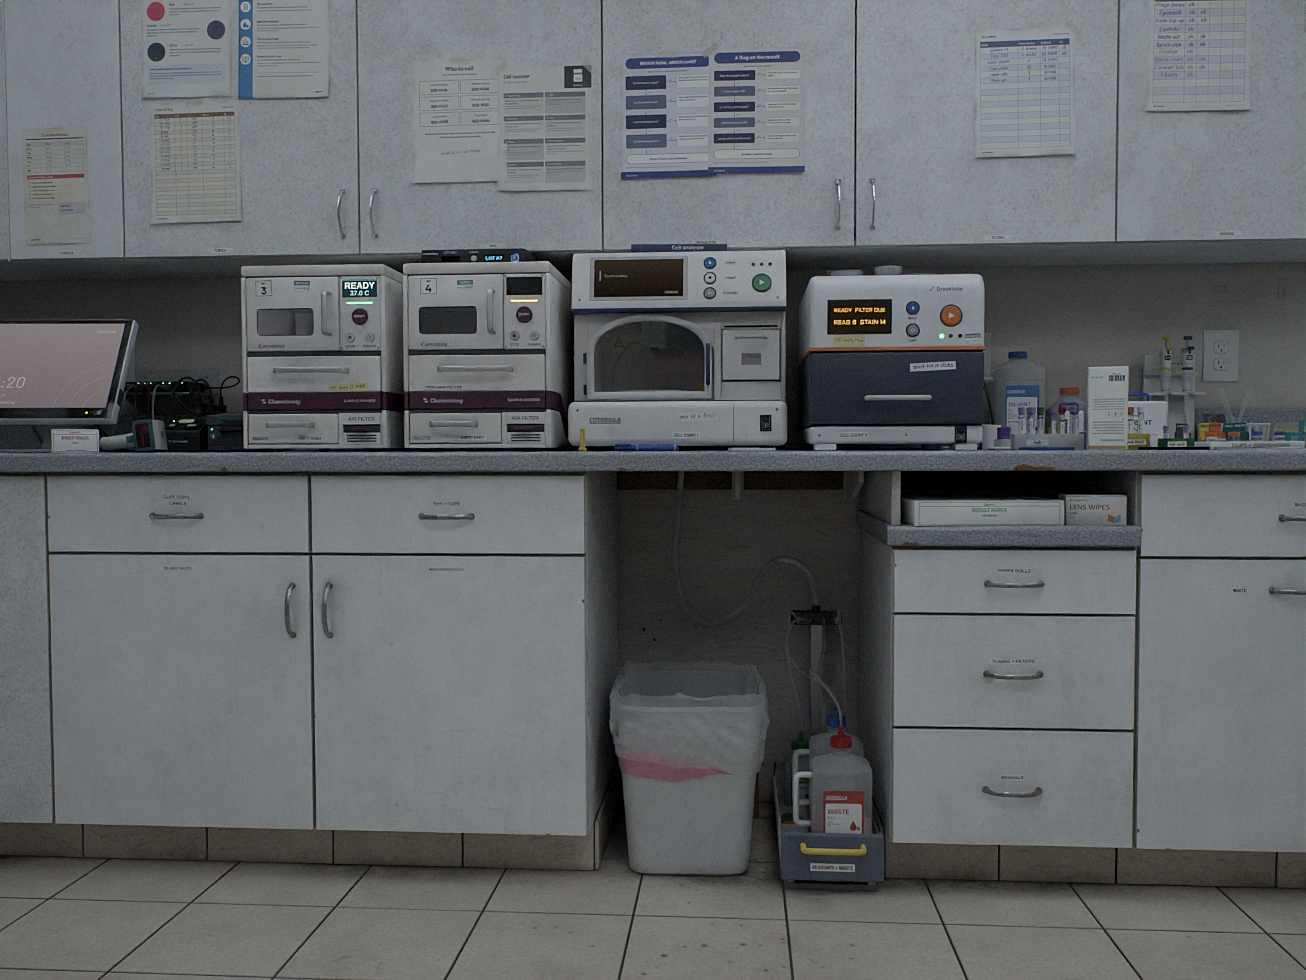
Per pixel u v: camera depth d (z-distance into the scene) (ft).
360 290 7.751
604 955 6.670
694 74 8.292
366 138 8.498
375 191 8.495
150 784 7.850
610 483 8.994
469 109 8.424
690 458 7.394
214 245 8.619
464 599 7.630
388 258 8.736
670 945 6.801
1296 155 8.002
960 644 7.392
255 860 8.176
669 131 8.316
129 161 8.643
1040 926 7.061
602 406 7.724
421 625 7.659
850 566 9.414
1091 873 7.731
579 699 7.598
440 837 8.064
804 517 9.426
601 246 8.399
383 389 7.764
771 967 6.510
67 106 8.662
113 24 8.609
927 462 7.280
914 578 7.398
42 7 8.646
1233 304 9.099
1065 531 7.271
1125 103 8.075
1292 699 7.248
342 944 6.828
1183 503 7.250
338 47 8.486
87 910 7.341
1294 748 7.259
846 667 9.450
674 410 7.685
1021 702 7.378
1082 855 7.731
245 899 7.513
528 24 8.372
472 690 7.651
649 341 8.229
